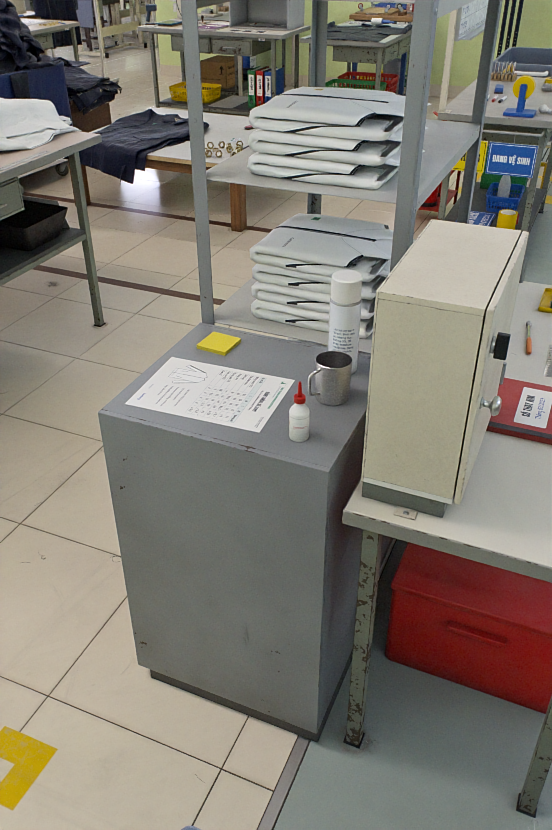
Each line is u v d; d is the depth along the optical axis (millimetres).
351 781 1742
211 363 1674
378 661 2018
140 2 16568
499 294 1153
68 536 2428
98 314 3632
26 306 3861
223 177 1657
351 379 1614
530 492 1420
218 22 7178
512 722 1868
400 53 6693
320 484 1369
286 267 1751
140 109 7742
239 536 1533
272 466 1394
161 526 1618
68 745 1820
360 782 1740
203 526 1562
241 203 4670
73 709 1902
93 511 2530
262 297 1826
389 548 2376
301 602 1561
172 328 3652
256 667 1745
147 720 1874
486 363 1178
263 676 1752
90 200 5208
